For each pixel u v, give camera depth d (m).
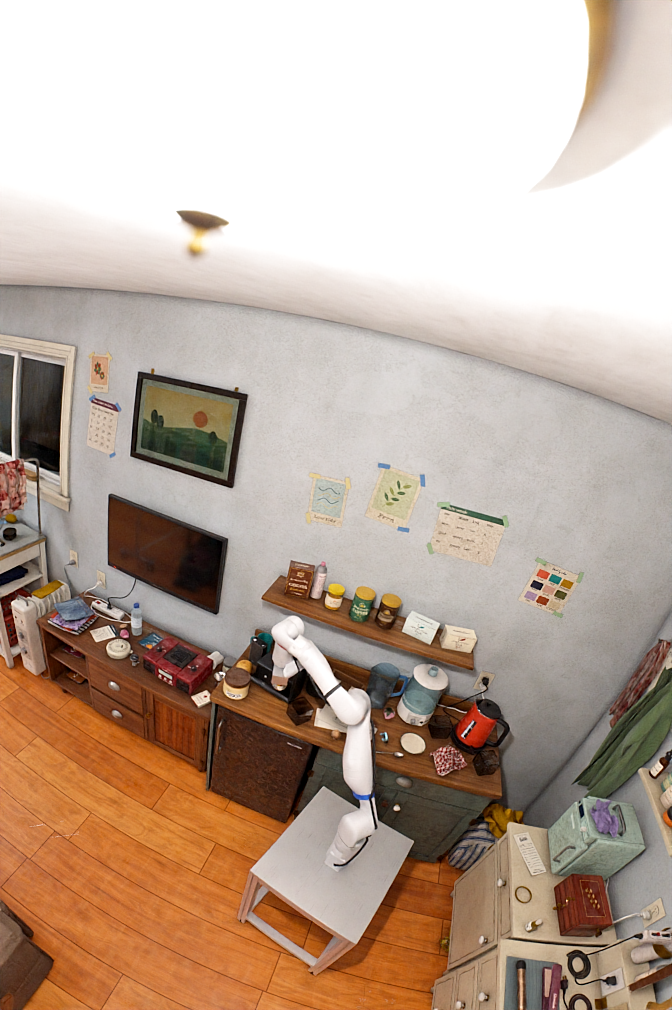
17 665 2.202
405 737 1.606
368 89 0.084
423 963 1.192
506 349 1.037
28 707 1.957
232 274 0.887
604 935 0.846
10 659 2.146
